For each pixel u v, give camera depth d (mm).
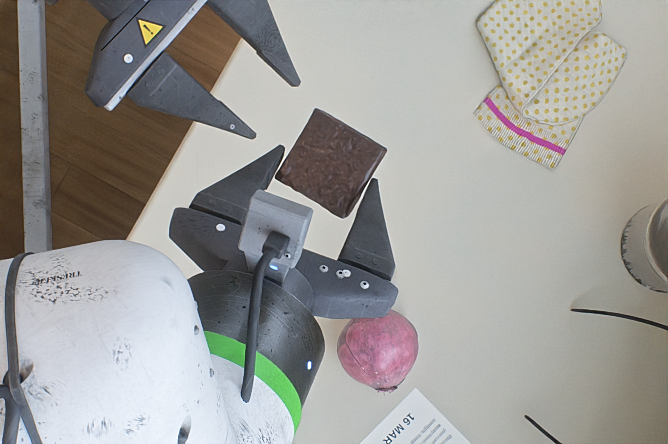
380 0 1055
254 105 1044
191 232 715
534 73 1032
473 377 1018
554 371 1018
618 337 1021
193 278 664
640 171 1038
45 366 452
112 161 1787
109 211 1778
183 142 1043
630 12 1054
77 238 1774
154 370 462
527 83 1028
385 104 1044
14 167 1786
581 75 1025
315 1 1055
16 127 1793
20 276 474
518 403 1015
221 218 736
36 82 1660
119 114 1795
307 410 1015
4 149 1789
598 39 1017
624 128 1042
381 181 1037
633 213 1033
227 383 594
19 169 1785
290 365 630
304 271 707
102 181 1783
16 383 443
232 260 695
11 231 1775
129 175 1784
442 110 1044
